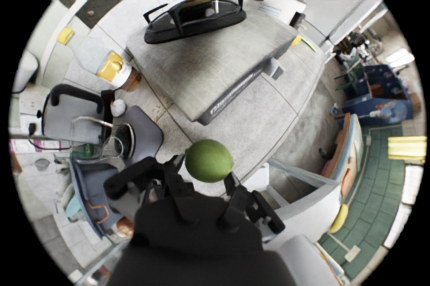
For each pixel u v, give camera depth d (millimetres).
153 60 90
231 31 88
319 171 829
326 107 904
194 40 89
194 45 88
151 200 156
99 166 122
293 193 839
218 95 80
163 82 84
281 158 902
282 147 912
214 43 86
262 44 83
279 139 157
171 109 174
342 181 361
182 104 80
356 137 374
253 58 81
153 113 176
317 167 840
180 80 83
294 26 128
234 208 52
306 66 168
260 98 166
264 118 162
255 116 163
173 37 89
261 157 156
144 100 181
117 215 104
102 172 110
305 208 128
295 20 105
